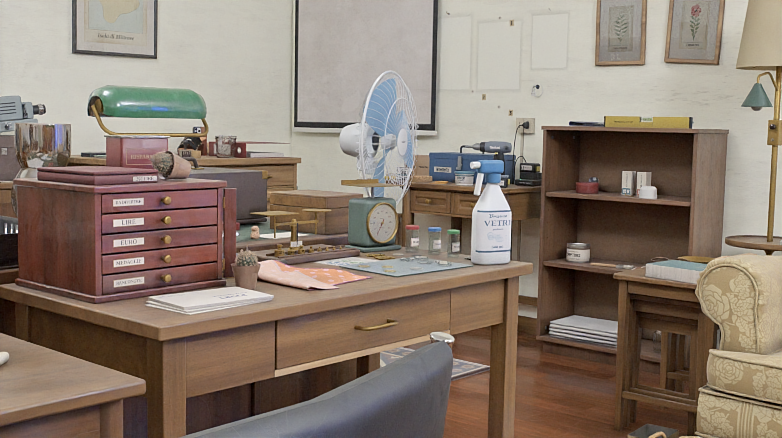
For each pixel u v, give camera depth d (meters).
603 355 4.352
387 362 4.279
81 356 1.652
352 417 0.754
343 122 5.683
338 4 5.655
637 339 3.445
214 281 1.798
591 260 4.569
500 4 4.964
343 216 2.535
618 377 3.371
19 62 4.688
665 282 3.213
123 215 1.644
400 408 0.826
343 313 1.784
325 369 2.508
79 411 1.333
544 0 4.791
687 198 4.235
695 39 4.280
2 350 1.528
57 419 1.309
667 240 4.407
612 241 4.591
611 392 3.882
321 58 5.772
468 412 3.578
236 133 5.722
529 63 4.870
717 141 4.118
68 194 1.651
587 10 4.637
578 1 4.667
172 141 5.389
